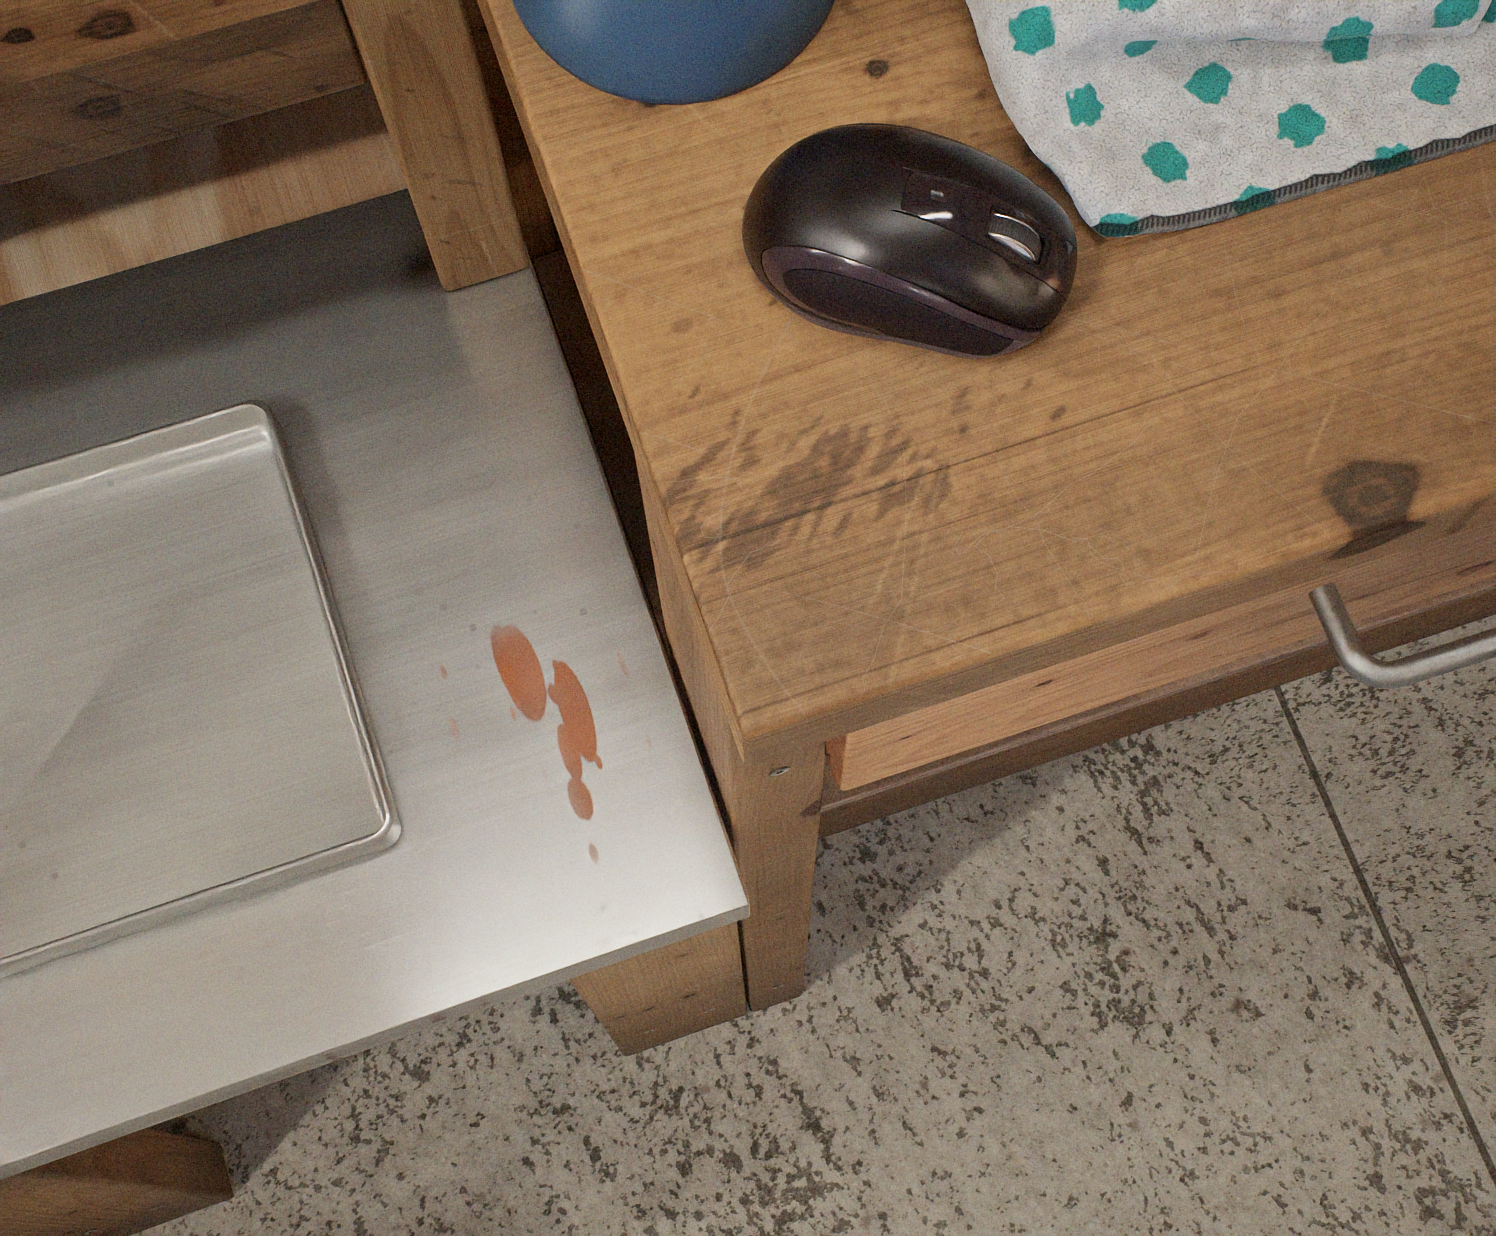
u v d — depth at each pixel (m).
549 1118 1.412
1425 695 1.492
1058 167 0.595
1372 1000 1.432
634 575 0.847
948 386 0.588
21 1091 0.791
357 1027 0.796
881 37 0.620
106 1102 0.789
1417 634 1.433
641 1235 1.390
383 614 0.843
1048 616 0.569
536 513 0.855
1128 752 1.481
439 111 0.755
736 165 0.608
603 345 0.602
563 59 0.613
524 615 0.842
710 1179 1.400
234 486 0.855
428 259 0.887
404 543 0.851
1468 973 1.437
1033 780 1.476
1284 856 1.460
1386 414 0.585
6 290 0.885
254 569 0.845
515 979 0.801
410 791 0.822
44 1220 1.187
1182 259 0.599
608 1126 1.410
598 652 0.838
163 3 0.644
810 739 0.587
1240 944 1.443
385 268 0.886
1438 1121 1.409
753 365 0.591
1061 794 1.473
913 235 0.560
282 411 0.868
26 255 0.890
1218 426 0.584
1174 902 1.451
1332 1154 1.403
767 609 0.570
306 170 0.901
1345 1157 1.403
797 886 1.003
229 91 0.738
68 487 0.855
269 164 0.902
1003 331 0.575
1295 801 1.471
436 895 0.810
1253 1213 1.393
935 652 0.566
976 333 0.575
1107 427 0.585
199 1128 1.412
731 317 0.595
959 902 1.452
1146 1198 1.396
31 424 0.867
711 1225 1.392
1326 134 0.606
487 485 0.858
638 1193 1.398
